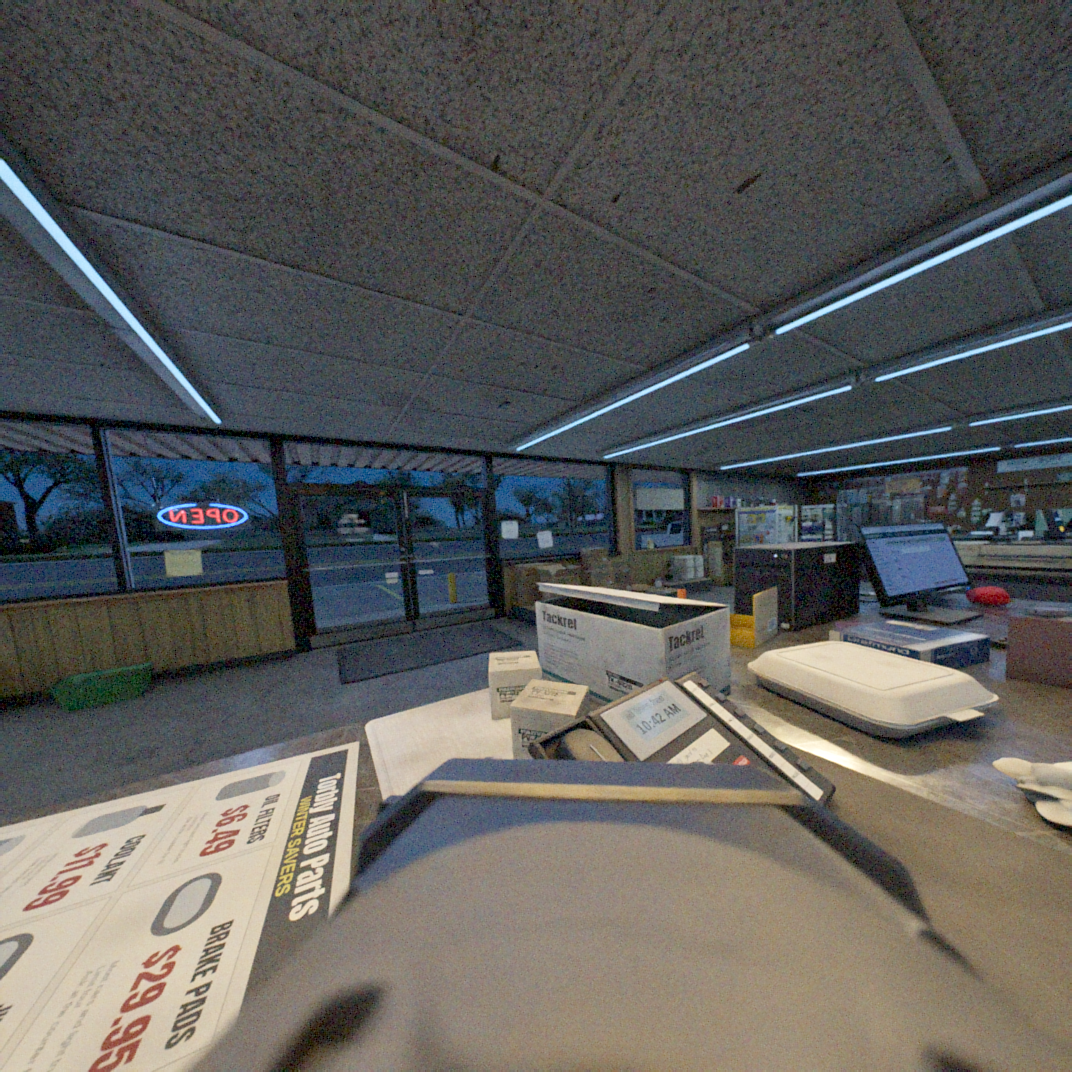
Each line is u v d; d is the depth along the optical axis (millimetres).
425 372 2027
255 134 810
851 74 742
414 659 2977
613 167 915
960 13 659
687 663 529
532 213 1036
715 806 78
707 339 1787
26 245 1080
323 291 1332
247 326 1529
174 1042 209
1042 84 773
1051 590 1605
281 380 2059
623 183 958
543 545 4611
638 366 2051
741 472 6556
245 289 1305
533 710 430
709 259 1246
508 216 1045
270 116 777
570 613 631
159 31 643
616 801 81
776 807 77
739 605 1069
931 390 2642
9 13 615
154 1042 209
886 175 965
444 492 3911
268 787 422
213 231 1058
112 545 2641
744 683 654
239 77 710
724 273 1319
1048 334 1876
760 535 5304
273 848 336
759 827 68
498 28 654
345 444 3380
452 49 680
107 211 983
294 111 770
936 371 2295
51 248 1044
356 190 948
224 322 1495
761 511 5258
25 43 652
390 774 439
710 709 416
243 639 3012
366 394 2307
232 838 349
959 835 325
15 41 649
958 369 2276
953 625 948
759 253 1226
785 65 723
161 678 2761
